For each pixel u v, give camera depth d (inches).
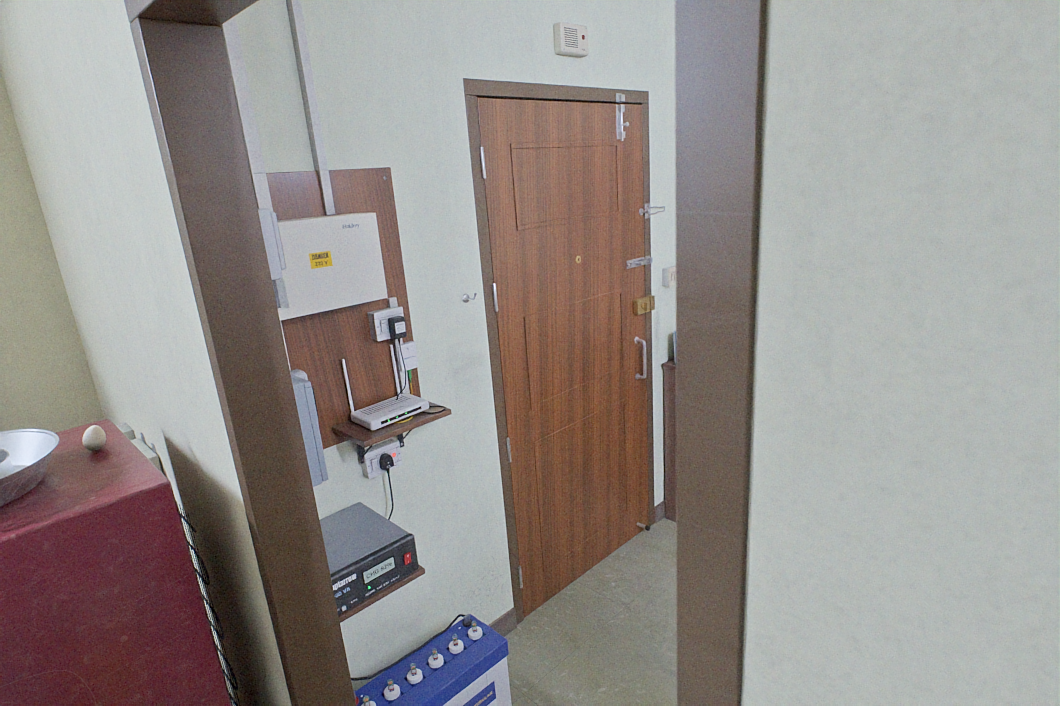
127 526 43.88
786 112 11.53
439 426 82.67
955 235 10.14
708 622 16.04
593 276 100.36
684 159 13.14
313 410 51.79
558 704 85.25
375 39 67.49
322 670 51.44
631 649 94.06
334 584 59.79
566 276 95.72
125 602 44.59
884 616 12.70
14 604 39.95
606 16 92.71
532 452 96.75
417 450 80.71
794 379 12.77
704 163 12.84
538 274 91.28
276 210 62.26
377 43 67.73
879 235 10.94
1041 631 10.73
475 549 91.31
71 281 79.21
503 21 79.33
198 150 38.71
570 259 95.74
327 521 69.91
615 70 96.10
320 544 49.38
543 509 100.94
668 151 109.53
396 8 68.64
